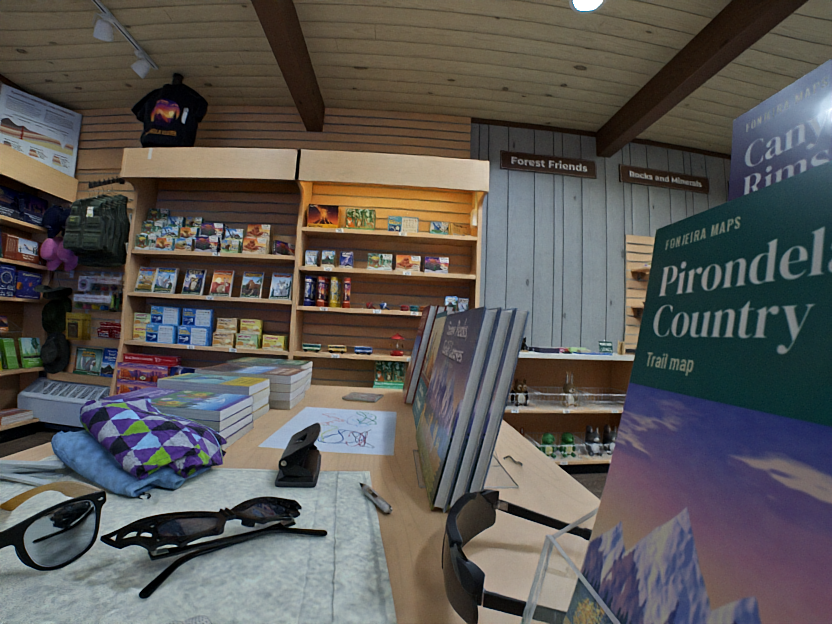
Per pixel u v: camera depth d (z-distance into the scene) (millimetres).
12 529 198
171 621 193
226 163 2218
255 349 2346
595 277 2992
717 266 117
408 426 730
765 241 99
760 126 146
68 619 182
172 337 2317
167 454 373
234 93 2727
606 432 2737
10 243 2321
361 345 2580
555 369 2914
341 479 449
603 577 132
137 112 2413
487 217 2972
